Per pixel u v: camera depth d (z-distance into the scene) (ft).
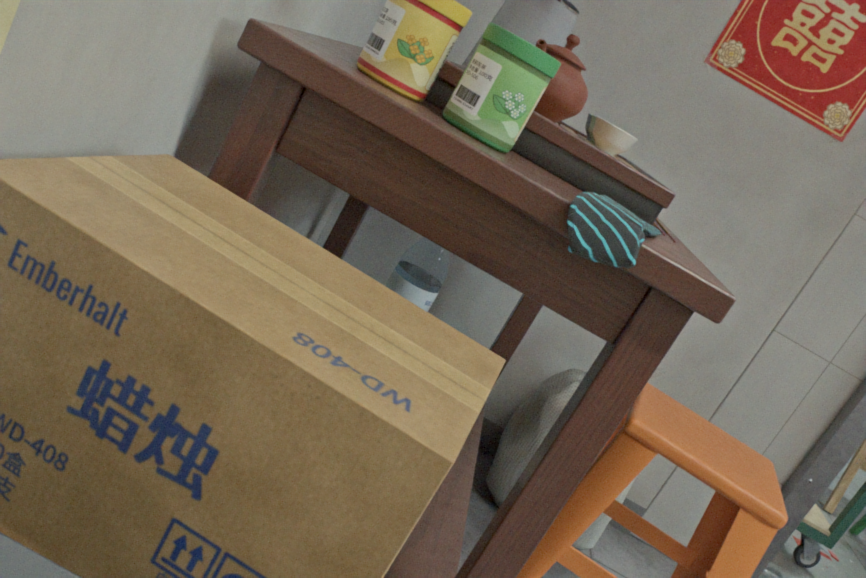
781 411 6.378
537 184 2.461
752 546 4.098
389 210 2.627
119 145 2.299
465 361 1.998
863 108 5.802
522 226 2.591
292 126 2.600
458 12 2.635
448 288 6.450
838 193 5.958
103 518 1.657
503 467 5.827
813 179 5.956
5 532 1.712
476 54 2.656
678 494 6.631
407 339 1.926
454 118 2.664
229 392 1.549
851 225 6.000
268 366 1.523
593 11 5.861
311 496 1.553
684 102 5.933
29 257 1.582
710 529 5.035
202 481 1.595
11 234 1.581
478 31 5.980
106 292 1.563
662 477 6.613
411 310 2.135
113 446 1.621
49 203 1.577
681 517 6.674
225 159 2.615
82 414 1.622
